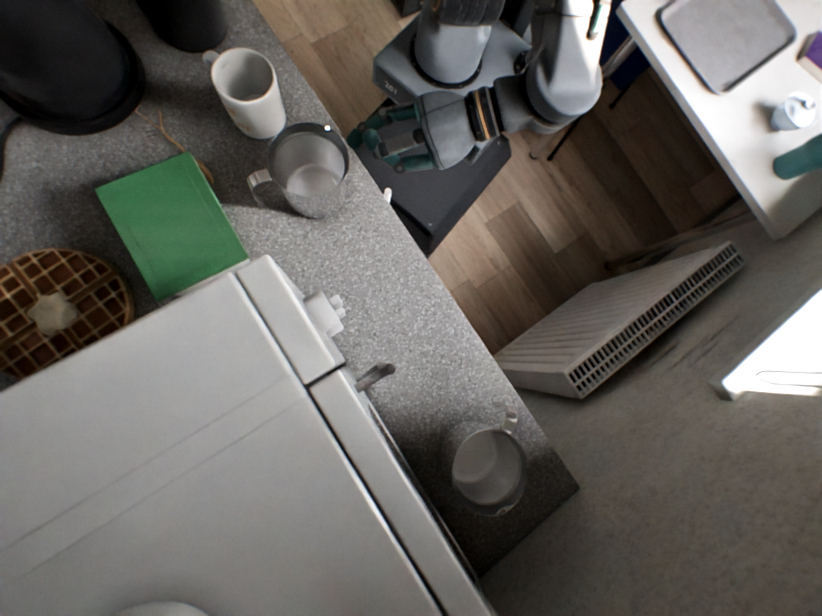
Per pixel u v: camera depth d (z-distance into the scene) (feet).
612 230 5.759
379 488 1.058
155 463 0.967
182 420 0.990
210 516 0.972
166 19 1.784
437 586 1.050
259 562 0.978
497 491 1.778
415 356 2.002
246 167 1.982
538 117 1.520
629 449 2.122
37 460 0.925
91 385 0.965
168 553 0.946
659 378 2.601
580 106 1.447
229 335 1.038
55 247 1.779
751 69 3.454
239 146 1.990
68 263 1.731
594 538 1.715
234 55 1.756
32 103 1.685
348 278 1.996
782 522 1.294
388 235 2.065
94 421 0.956
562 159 5.773
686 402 2.190
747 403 1.891
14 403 0.932
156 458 0.969
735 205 5.674
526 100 1.505
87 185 1.838
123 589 0.920
